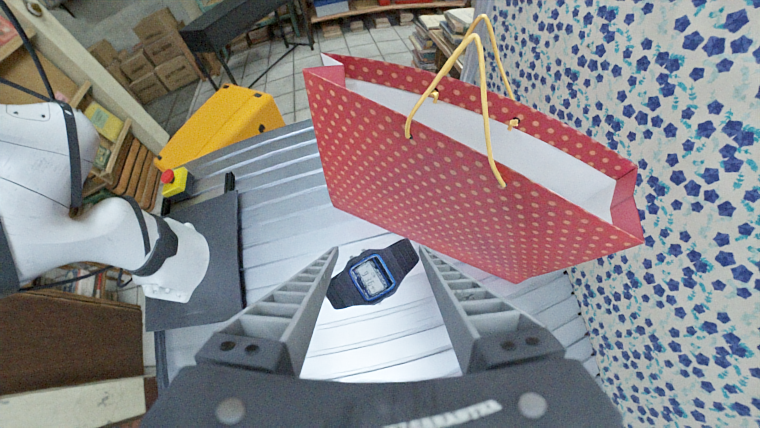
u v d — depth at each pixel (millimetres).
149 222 324
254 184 559
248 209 542
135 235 288
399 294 449
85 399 592
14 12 451
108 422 641
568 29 270
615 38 207
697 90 141
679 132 173
